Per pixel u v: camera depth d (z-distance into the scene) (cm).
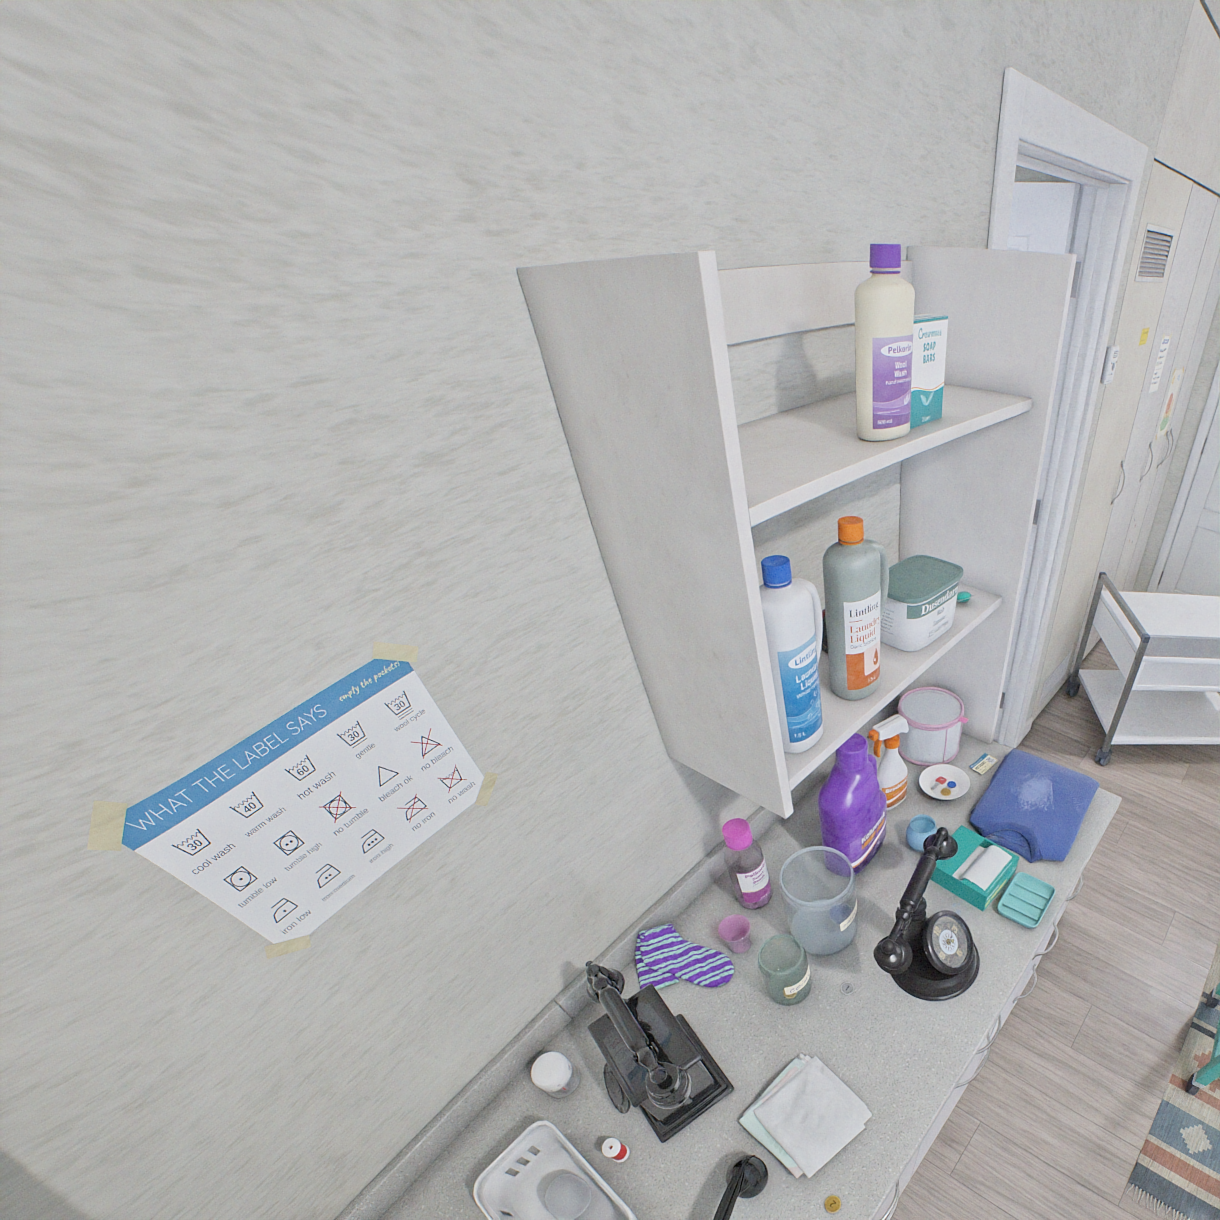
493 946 80.8
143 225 30.5
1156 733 270.6
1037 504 199.4
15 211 28.4
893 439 68.6
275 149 32.6
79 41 28.5
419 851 65.0
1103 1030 196.2
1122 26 95.6
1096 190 128.1
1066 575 233.8
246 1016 53.5
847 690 91.9
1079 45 88.3
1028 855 123.8
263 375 35.6
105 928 41.0
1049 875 121.2
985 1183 166.5
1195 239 181.1
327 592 45.4
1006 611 118.8
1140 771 277.2
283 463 38.6
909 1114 91.4
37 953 38.5
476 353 45.7
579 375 49.7
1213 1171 166.6
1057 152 95.4
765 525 88.4
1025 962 108.6
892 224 76.0
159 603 36.3
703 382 43.6
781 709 79.1
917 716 134.5
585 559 66.5
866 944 110.7
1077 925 222.5
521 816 75.8
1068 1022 198.1
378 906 63.0
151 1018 45.9
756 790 85.2
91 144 29.1
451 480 49.8
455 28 36.1
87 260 29.8
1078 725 298.1
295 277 34.9
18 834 35.5
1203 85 133.1
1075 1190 164.9
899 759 123.7
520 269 44.3
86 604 33.8
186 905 45.3
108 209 29.8
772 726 72.8
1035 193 131.9
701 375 43.2
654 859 103.6
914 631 99.5
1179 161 141.9
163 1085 48.7
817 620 77.8
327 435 40.0
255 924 51.3
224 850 46.4
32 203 28.6
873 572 78.7
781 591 68.1
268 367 35.6
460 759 64.6
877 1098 93.0
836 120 60.7
